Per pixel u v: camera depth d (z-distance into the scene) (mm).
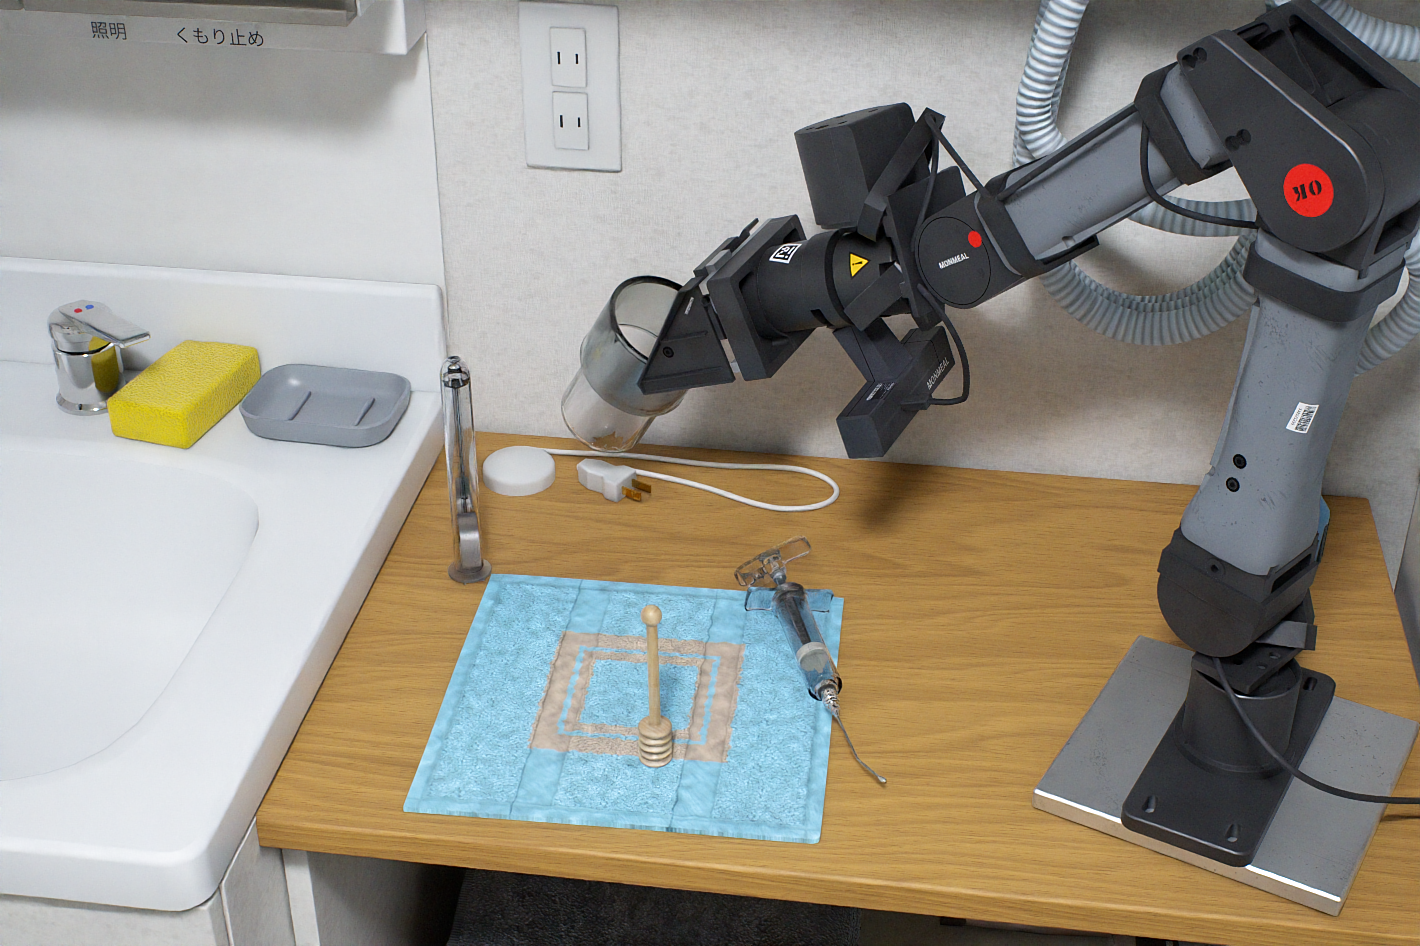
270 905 1171
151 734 1136
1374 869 1099
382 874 1349
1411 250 1179
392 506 1365
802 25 1321
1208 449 1444
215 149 1427
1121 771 1149
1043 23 1191
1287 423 1014
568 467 1469
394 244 1447
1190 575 1093
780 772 1164
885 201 1153
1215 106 954
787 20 1320
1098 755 1161
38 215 1477
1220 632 1096
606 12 1329
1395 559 1469
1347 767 1153
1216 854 1082
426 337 1459
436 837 1121
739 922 1413
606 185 1402
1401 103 950
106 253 1486
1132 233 1364
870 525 1401
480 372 1499
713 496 1434
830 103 1346
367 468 1390
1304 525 1067
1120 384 1426
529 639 1277
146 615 1450
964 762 1178
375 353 1473
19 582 1463
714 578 1344
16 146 1449
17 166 1458
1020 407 1448
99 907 1085
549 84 1362
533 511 1416
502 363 1492
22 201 1473
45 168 1455
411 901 1432
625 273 1437
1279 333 996
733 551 1372
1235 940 1074
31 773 1341
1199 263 1369
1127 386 1426
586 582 1333
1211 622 1098
